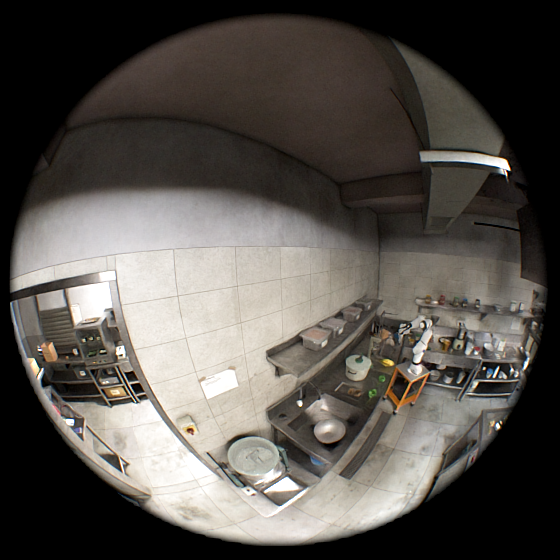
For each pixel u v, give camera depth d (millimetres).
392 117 416
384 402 1682
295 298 1131
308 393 1336
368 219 2149
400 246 2303
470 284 1377
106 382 1179
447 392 1244
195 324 683
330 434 987
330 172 1234
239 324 846
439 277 1830
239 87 342
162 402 537
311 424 1152
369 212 2193
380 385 1250
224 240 753
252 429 950
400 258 2333
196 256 668
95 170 265
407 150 655
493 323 939
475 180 237
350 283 1757
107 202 357
